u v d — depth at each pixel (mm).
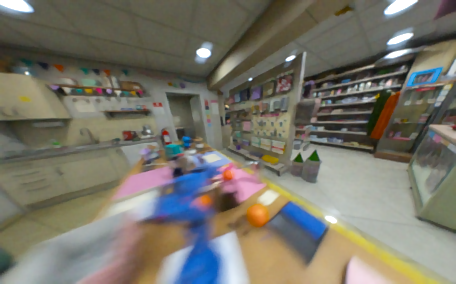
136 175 632
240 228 284
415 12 1217
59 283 194
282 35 1066
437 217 900
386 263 211
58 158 1418
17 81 1264
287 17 921
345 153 2584
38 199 1409
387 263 211
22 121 1486
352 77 2688
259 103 2011
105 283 176
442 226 924
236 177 545
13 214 1282
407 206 1128
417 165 1485
